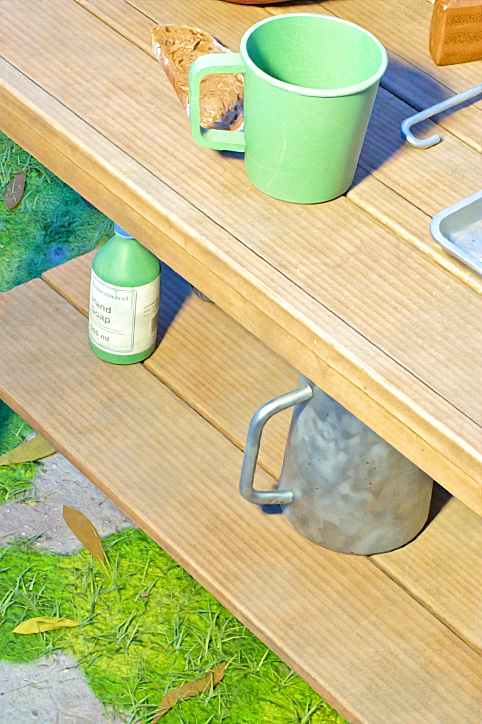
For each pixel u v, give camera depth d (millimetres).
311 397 1904
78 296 2260
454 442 1472
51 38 1839
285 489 1989
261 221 1652
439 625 1925
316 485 1949
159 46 1815
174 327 2233
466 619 1934
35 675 2256
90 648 2293
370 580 1962
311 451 1934
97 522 2447
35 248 2852
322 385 1639
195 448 2085
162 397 2142
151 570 2394
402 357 1534
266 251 1621
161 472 2053
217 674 2274
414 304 1585
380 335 1552
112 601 2351
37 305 2241
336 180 1664
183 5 1903
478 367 1532
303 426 1934
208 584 1950
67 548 2410
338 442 1904
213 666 2289
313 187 1659
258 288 1591
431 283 1607
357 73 1681
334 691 1852
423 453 1569
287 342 1655
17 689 2239
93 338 2168
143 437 2091
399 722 1830
